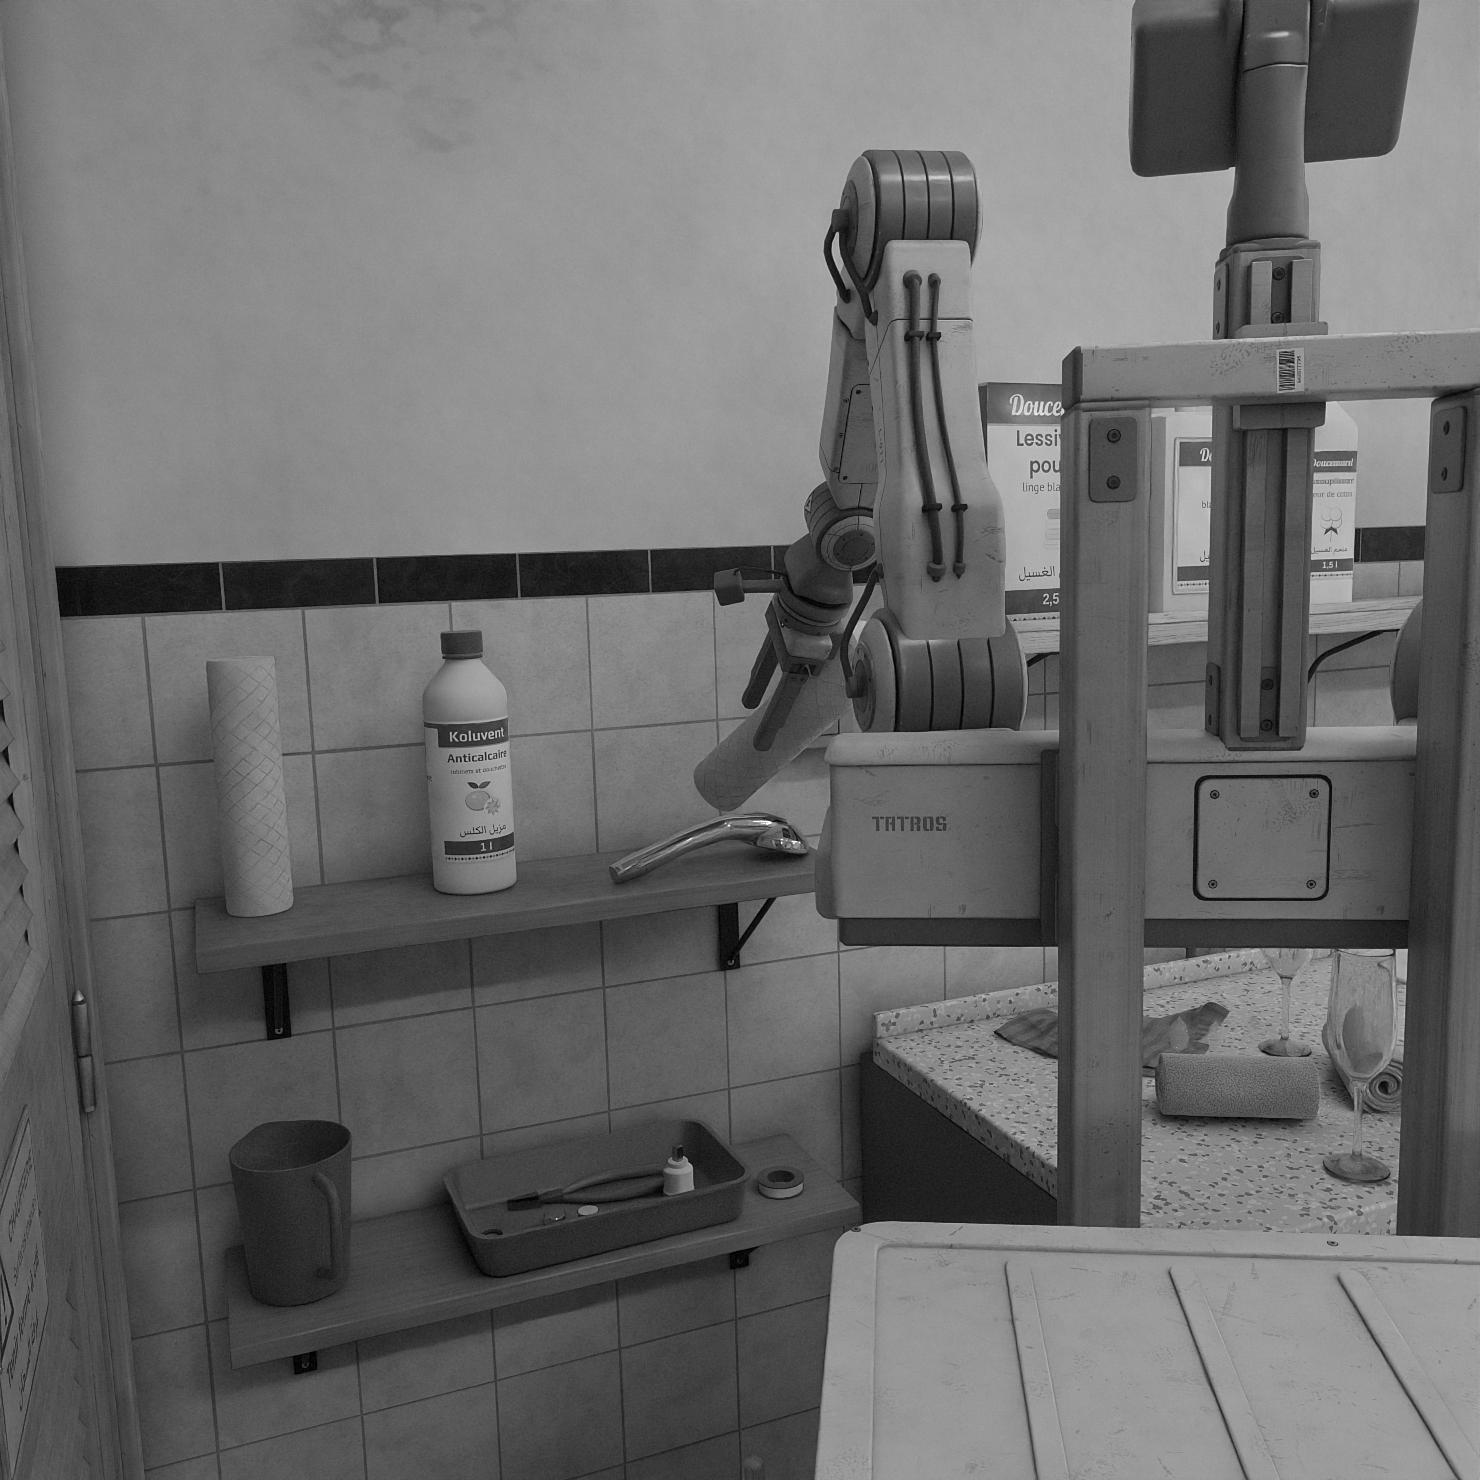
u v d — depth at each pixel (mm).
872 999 1690
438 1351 1532
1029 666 1555
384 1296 1326
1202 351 701
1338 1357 591
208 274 1312
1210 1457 530
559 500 1468
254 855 1291
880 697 906
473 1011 1501
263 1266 1306
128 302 1289
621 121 1444
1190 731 825
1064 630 759
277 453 1355
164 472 1319
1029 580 1524
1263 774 795
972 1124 1440
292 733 1393
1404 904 797
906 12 1550
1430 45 1839
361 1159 1474
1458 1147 739
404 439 1399
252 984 1407
